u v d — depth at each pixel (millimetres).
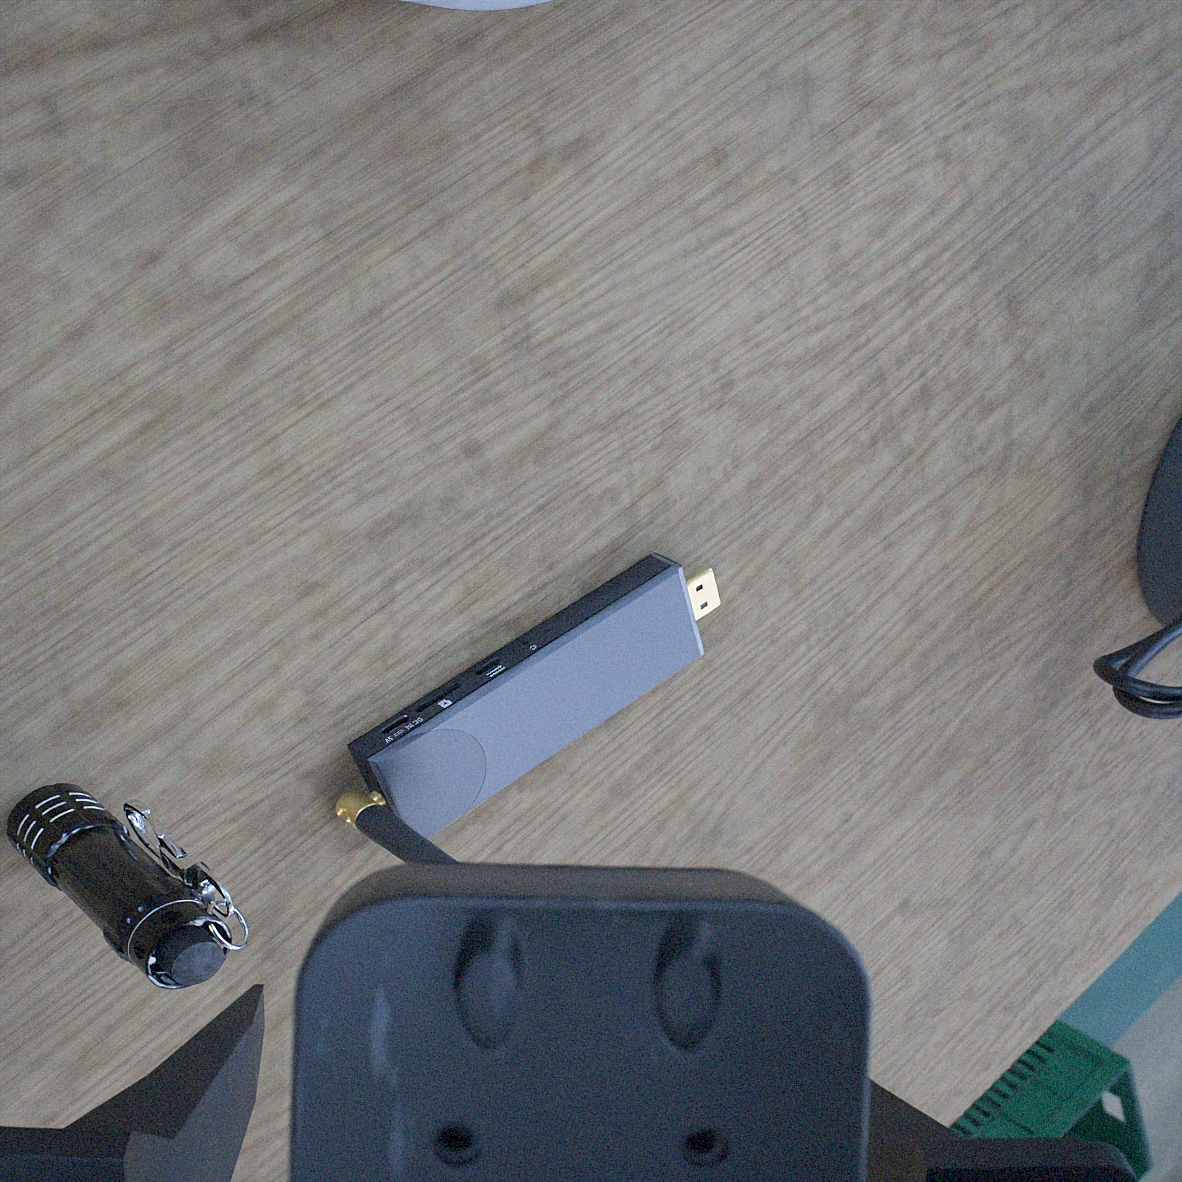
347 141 318
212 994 393
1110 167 475
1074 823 643
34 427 303
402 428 356
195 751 358
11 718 326
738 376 415
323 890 401
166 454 323
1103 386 522
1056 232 472
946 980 632
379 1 308
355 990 138
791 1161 140
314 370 336
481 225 346
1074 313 495
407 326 345
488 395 367
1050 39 434
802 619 474
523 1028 139
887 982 602
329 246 325
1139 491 564
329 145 316
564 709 410
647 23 350
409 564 374
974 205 444
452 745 391
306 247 322
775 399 427
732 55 368
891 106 407
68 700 333
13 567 312
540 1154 139
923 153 422
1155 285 516
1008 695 567
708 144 375
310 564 356
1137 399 538
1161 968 2667
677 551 428
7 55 270
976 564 519
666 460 411
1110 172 476
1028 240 465
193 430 324
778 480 441
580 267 368
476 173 340
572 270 367
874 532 478
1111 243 491
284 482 343
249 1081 271
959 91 420
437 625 387
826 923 142
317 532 354
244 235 313
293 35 301
